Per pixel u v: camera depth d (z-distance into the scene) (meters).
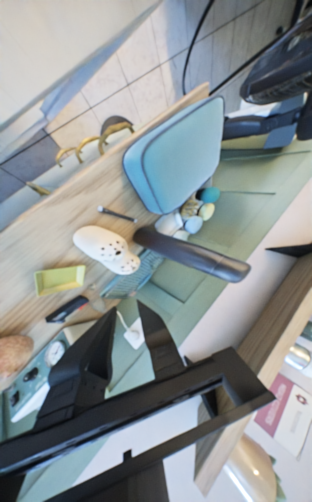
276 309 0.322
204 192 0.429
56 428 0.055
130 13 0.154
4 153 0.462
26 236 0.189
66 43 0.136
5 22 0.111
